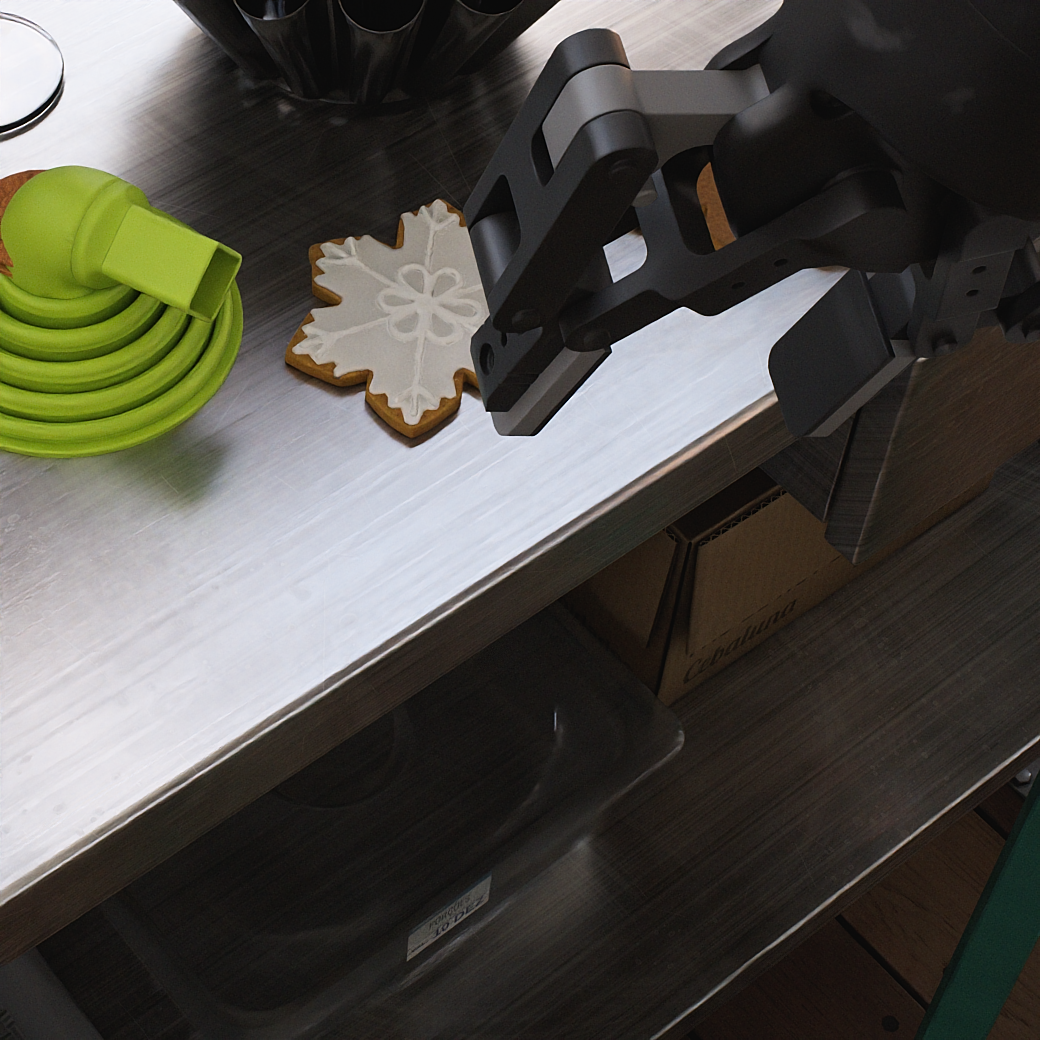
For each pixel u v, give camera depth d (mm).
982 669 1481
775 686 1473
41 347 793
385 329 822
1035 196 373
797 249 414
